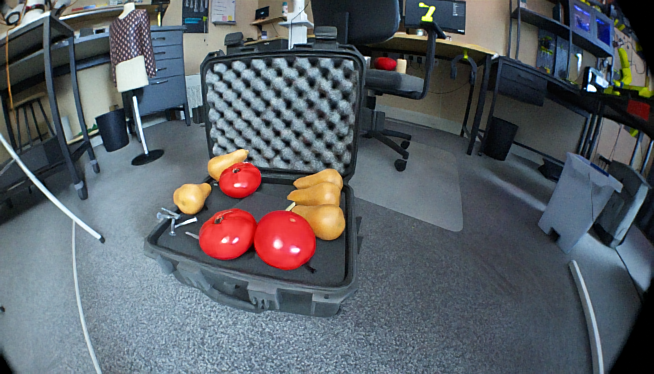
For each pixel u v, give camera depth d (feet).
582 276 0.773
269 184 1.751
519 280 1.096
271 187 1.710
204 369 0.723
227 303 1.017
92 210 1.737
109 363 0.511
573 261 0.936
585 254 0.976
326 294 0.847
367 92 6.578
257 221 1.209
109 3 2.441
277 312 1.129
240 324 1.025
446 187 2.556
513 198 2.281
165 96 4.289
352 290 0.863
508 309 0.907
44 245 0.996
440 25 3.786
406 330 0.983
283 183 1.767
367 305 1.176
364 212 2.076
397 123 5.911
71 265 0.989
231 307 1.123
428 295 1.191
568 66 1.894
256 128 1.614
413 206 2.167
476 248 1.530
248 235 0.964
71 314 0.630
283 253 0.884
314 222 1.102
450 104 5.305
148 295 1.055
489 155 3.904
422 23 1.876
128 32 1.901
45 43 0.690
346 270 1.028
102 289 0.947
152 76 2.636
